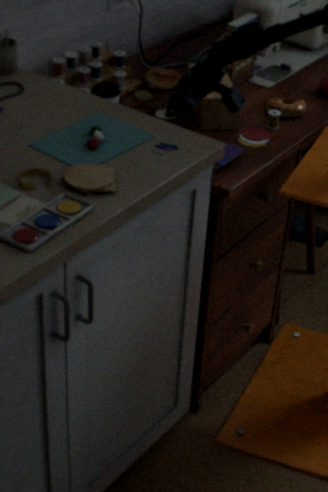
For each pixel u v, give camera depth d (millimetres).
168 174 1783
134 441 2163
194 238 2007
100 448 2025
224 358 2500
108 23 2488
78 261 1652
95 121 1927
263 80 2549
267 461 2365
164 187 1763
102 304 1796
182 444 2384
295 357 2695
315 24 1935
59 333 1689
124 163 1801
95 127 1865
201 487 2270
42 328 1641
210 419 2470
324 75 2623
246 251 2347
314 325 2845
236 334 2506
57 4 2279
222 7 2958
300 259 3128
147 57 2607
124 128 1914
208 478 2297
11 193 1671
